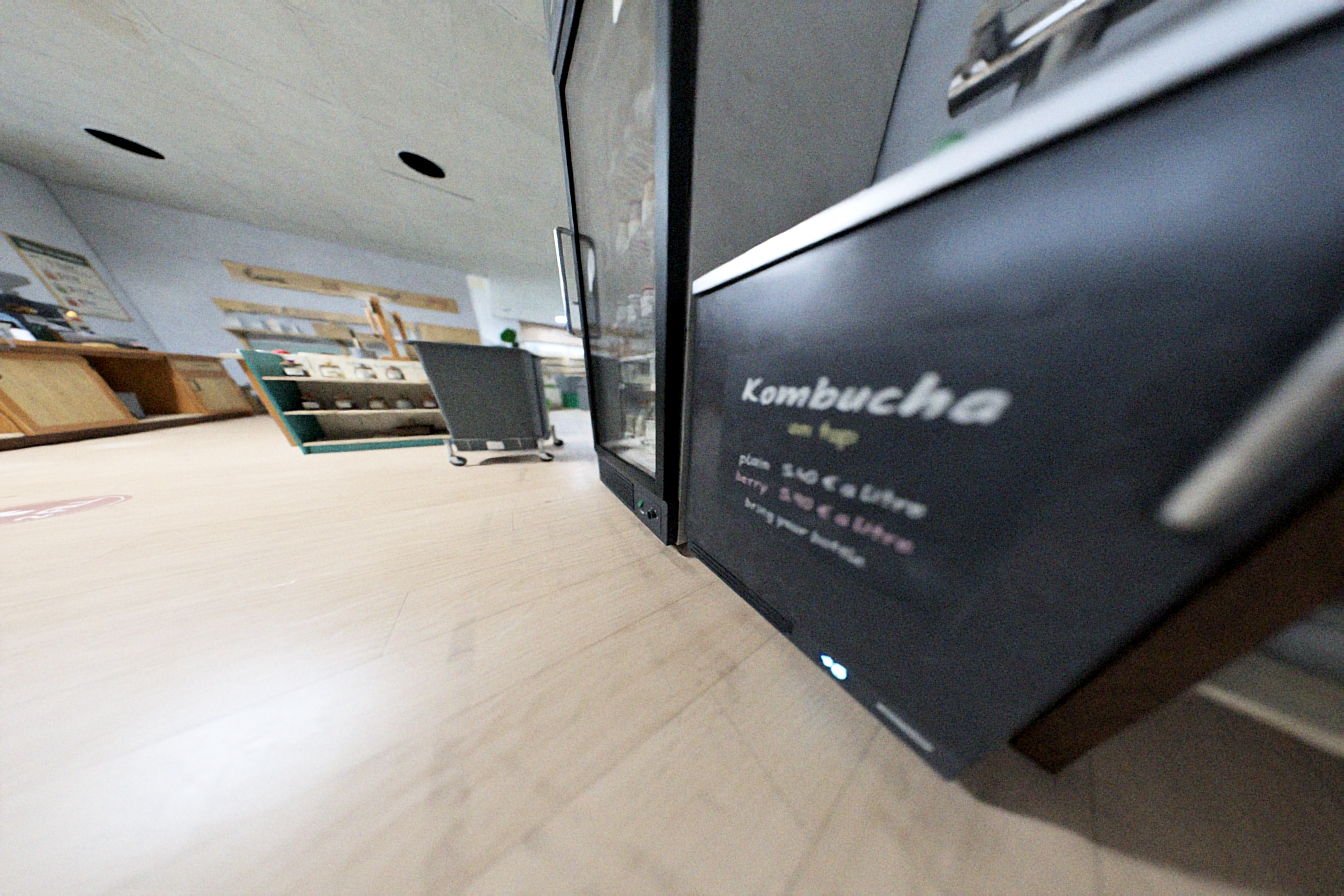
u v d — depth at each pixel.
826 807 0.313
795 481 0.391
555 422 3.364
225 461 1.446
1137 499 0.174
